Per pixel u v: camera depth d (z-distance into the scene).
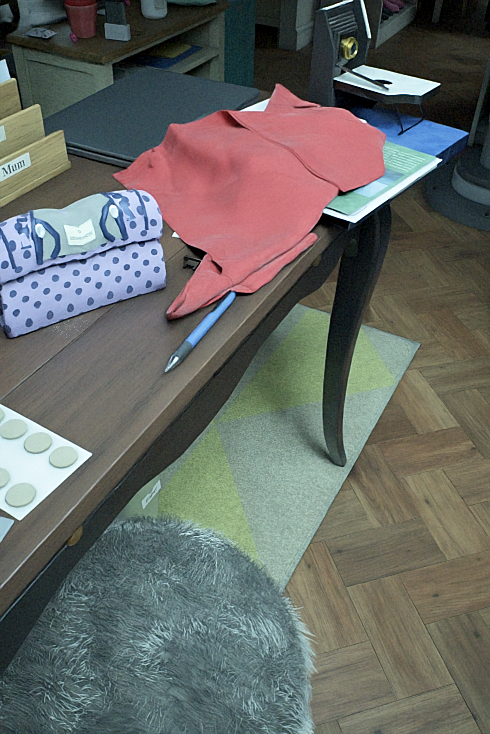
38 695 0.794
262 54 4.000
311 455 1.644
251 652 0.841
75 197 0.864
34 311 0.640
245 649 0.846
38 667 0.818
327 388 1.380
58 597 0.884
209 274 0.700
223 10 2.660
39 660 0.815
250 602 0.897
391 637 1.309
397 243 2.417
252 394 1.801
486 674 1.261
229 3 2.682
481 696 1.230
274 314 0.899
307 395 1.803
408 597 1.373
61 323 0.668
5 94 0.874
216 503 1.529
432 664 1.272
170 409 0.592
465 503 1.556
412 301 2.151
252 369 1.876
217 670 0.825
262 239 0.783
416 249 2.389
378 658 1.277
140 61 2.592
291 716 0.830
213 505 1.524
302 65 3.866
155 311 0.686
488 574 1.418
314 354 1.932
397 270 2.285
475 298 2.171
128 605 0.875
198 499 1.536
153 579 0.911
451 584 1.398
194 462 1.618
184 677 0.816
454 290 2.203
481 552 1.460
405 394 1.825
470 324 2.067
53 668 0.818
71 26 2.249
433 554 1.451
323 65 0.969
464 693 1.233
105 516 0.661
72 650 0.834
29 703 0.788
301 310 2.090
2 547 0.475
